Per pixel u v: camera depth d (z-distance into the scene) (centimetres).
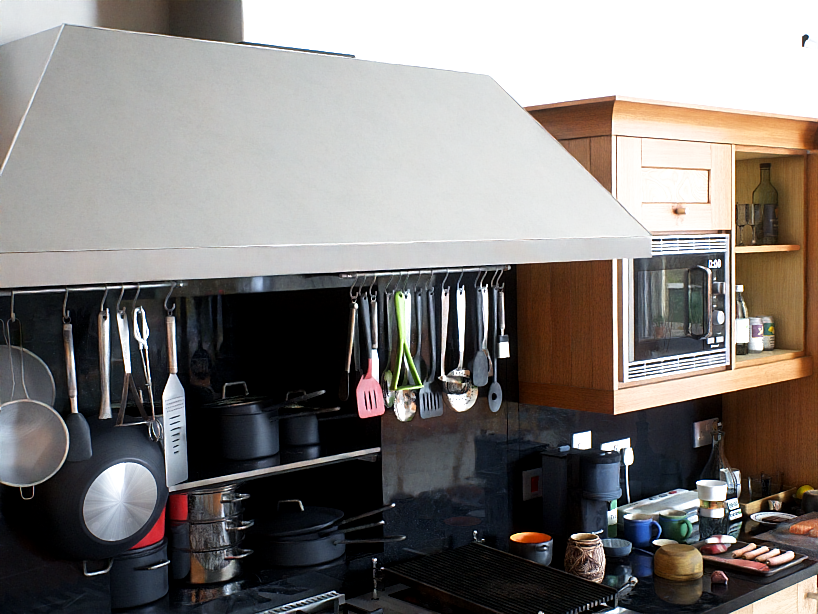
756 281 386.9
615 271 301.0
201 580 267.8
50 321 229.5
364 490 298.0
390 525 295.0
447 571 283.7
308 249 205.0
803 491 371.4
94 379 236.5
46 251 171.0
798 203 373.9
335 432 305.5
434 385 293.6
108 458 225.1
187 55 214.2
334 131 227.3
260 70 224.3
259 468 267.7
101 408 230.0
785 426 384.4
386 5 290.5
